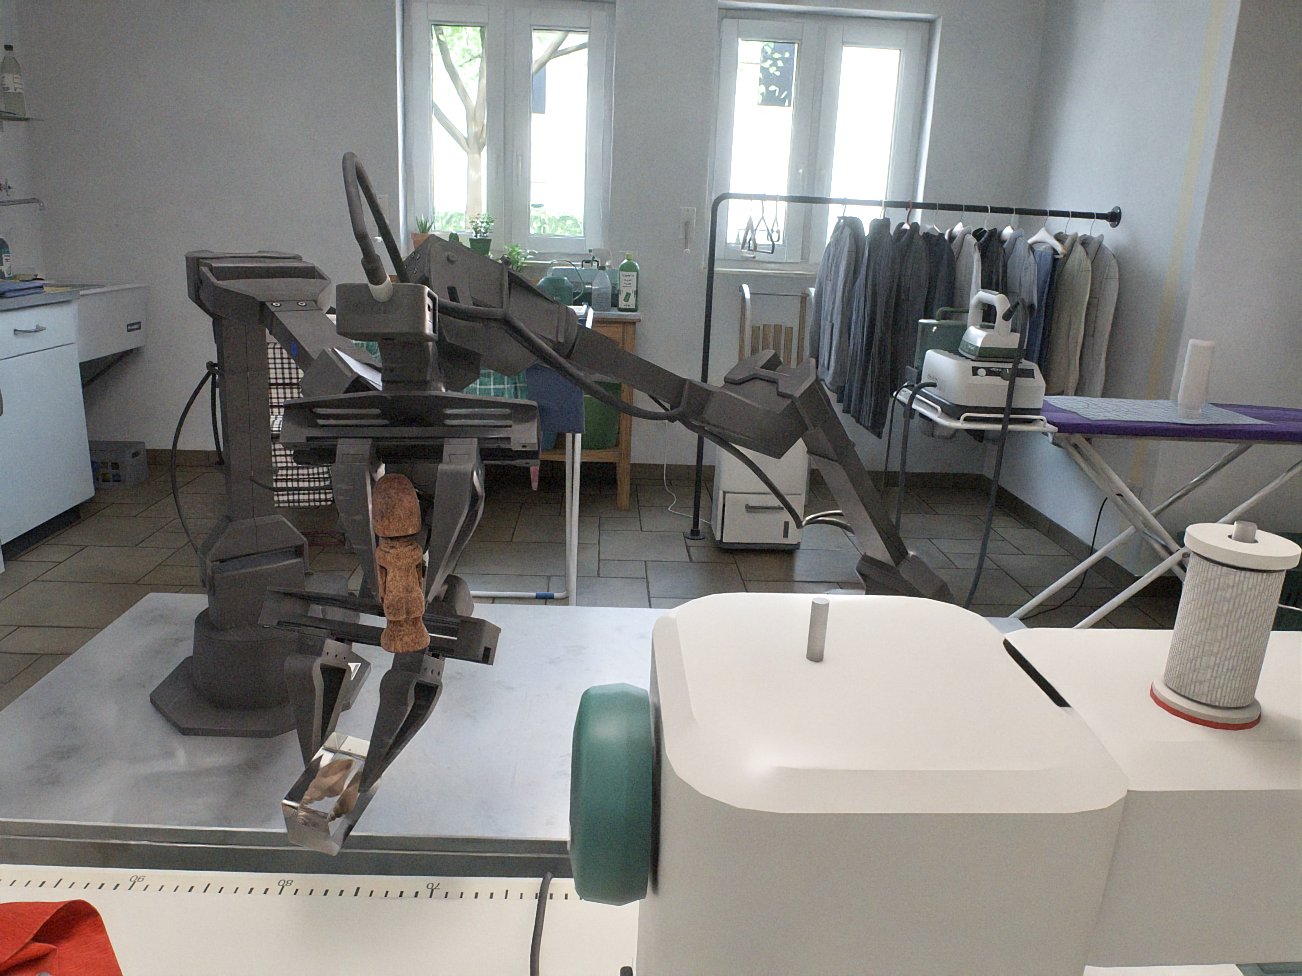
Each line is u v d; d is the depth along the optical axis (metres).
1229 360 3.036
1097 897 0.259
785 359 4.329
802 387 0.736
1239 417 2.288
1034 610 3.099
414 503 0.497
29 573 3.031
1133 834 0.262
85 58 3.895
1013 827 0.244
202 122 3.990
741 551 3.557
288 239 4.144
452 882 0.613
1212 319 2.995
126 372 4.277
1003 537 3.866
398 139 4.046
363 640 0.571
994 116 4.118
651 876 0.310
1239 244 2.930
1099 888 0.258
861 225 3.295
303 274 0.804
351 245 4.163
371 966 0.539
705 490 4.370
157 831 0.734
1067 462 3.748
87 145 3.994
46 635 2.598
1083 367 3.430
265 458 0.892
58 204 4.057
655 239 4.211
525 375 1.724
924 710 0.278
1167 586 3.247
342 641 0.595
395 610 0.505
